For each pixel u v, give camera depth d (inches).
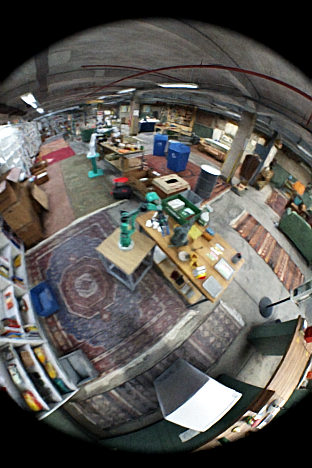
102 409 20.79
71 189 112.90
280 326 36.14
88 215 94.44
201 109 255.39
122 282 68.76
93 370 35.39
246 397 14.13
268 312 60.77
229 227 105.37
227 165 145.08
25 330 31.05
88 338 47.24
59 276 63.59
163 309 62.57
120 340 49.95
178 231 47.38
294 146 132.24
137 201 109.77
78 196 106.99
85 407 18.72
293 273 82.45
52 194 106.55
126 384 34.92
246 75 32.01
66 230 83.44
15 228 54.01
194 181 144.02
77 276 66.14
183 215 57.80
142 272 73.88
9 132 53.30
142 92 166.89
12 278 42.84
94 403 22.58
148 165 155.78
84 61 28.46
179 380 28.31
